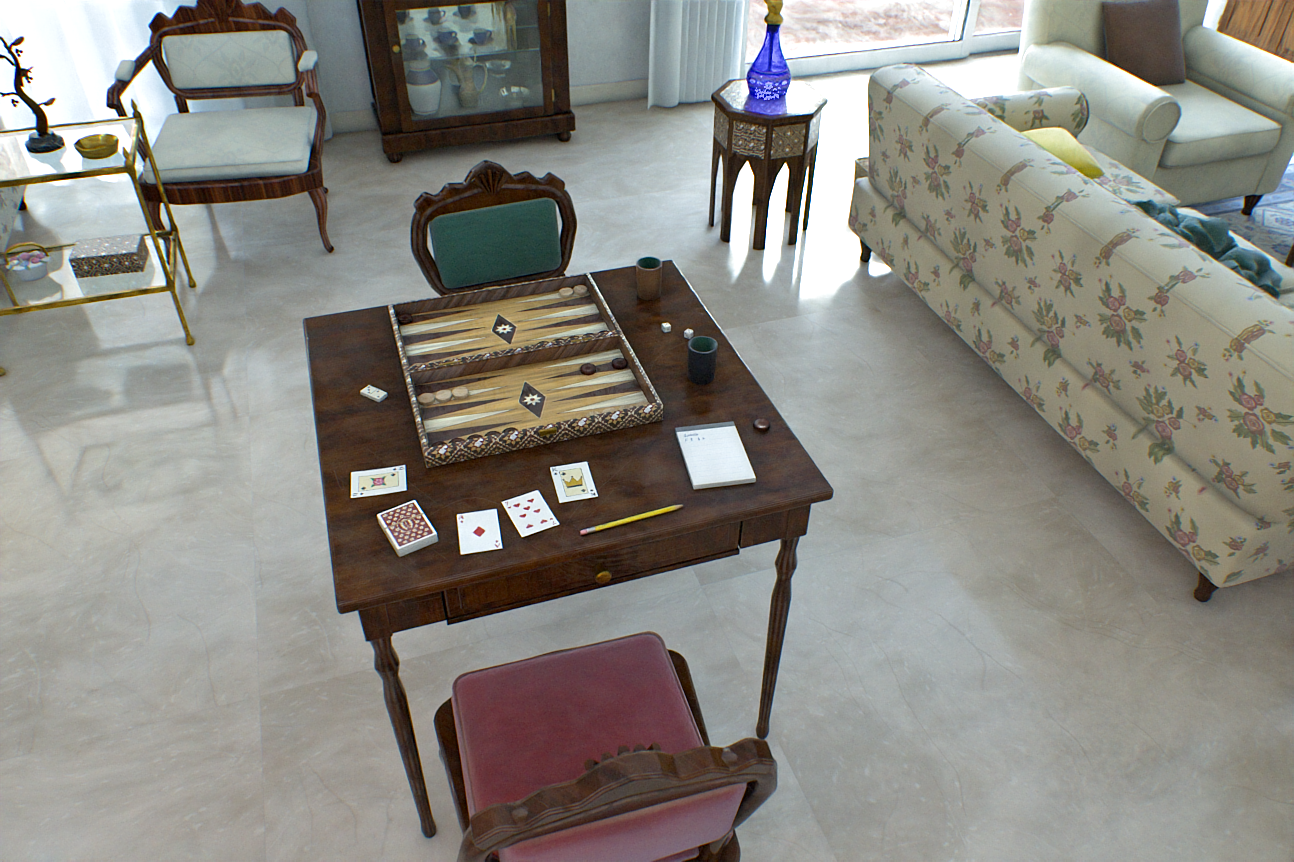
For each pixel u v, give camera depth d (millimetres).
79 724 2120
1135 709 2177
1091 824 1967
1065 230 2514
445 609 1576
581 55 4699
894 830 1953
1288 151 3777
